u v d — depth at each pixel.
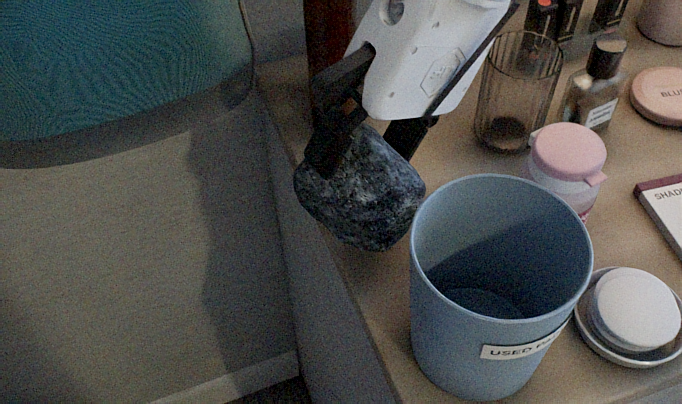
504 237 0.526
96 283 0.946
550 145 0.541
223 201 0.917
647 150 0.677
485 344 0.441
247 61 0.657
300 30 0.756
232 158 0.863
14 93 0.566
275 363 1.286
